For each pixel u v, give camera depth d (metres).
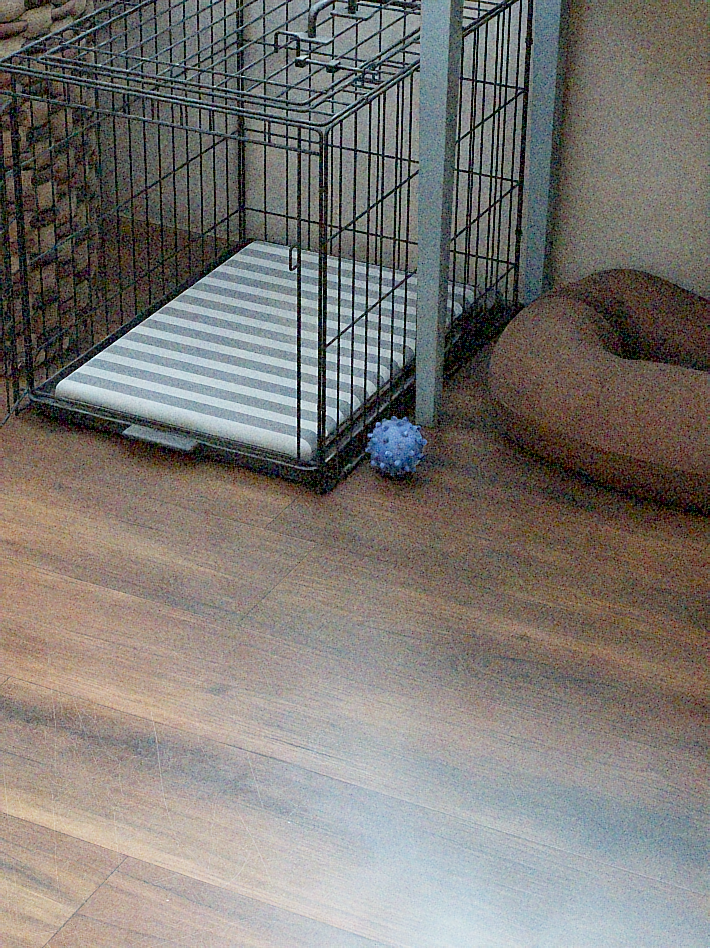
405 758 2.304
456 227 2.958
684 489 2.699
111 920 2.080
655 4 2.982
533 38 3.083
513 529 2.708
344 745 2.322
